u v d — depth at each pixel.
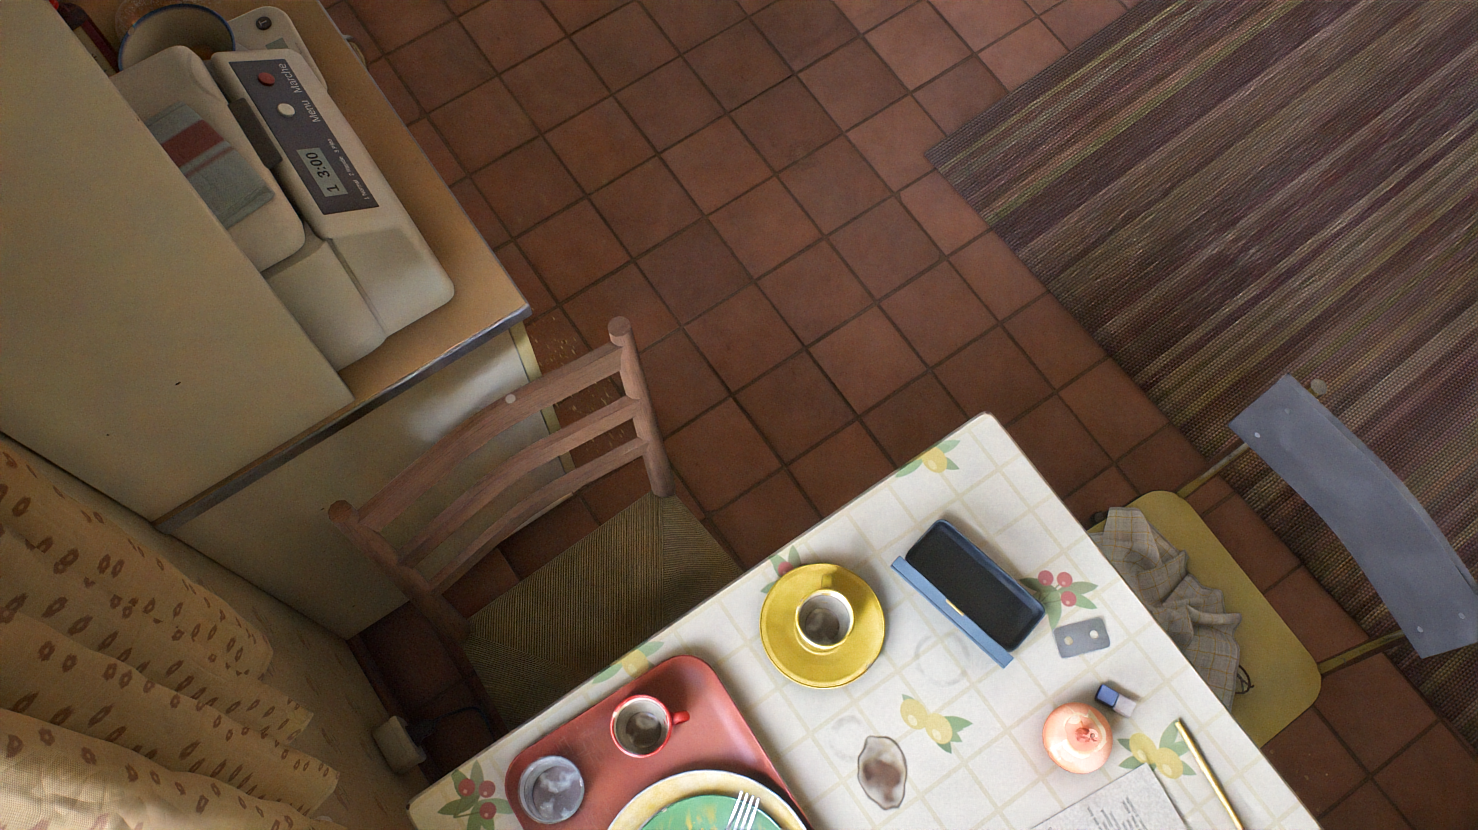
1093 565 1.457
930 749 1.385
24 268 0.918
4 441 1.061
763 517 2.242
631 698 1.338
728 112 2.521
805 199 2.456
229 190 1.134
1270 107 2.537
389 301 1.337
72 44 0.784
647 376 2.327
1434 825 2.088
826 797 1.366
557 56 2.555
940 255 2.424
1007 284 2.403
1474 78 2.569
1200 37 2.590
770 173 2.474
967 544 1.453
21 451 1.087
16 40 0.757
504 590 2.190
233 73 1.231
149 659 0.765
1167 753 1.388
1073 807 1.364
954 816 1.362
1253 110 2.535
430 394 1.490
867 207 2.453
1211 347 2.360
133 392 1.126
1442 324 2.385
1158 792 1.371
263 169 1.165
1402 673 2.173
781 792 1.355
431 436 1.590
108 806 0.519
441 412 1.549
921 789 1.370
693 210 2.444
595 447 2.280
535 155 2.478
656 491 1.764
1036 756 1.384
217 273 1.058
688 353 2.344
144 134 0.881
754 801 1.341
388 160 1.491
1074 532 1.469
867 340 2.359
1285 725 1.689
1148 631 1.432
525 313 1.446
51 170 0.857
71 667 0.576
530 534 2.224
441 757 2.095
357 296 1.294
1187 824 1.363
